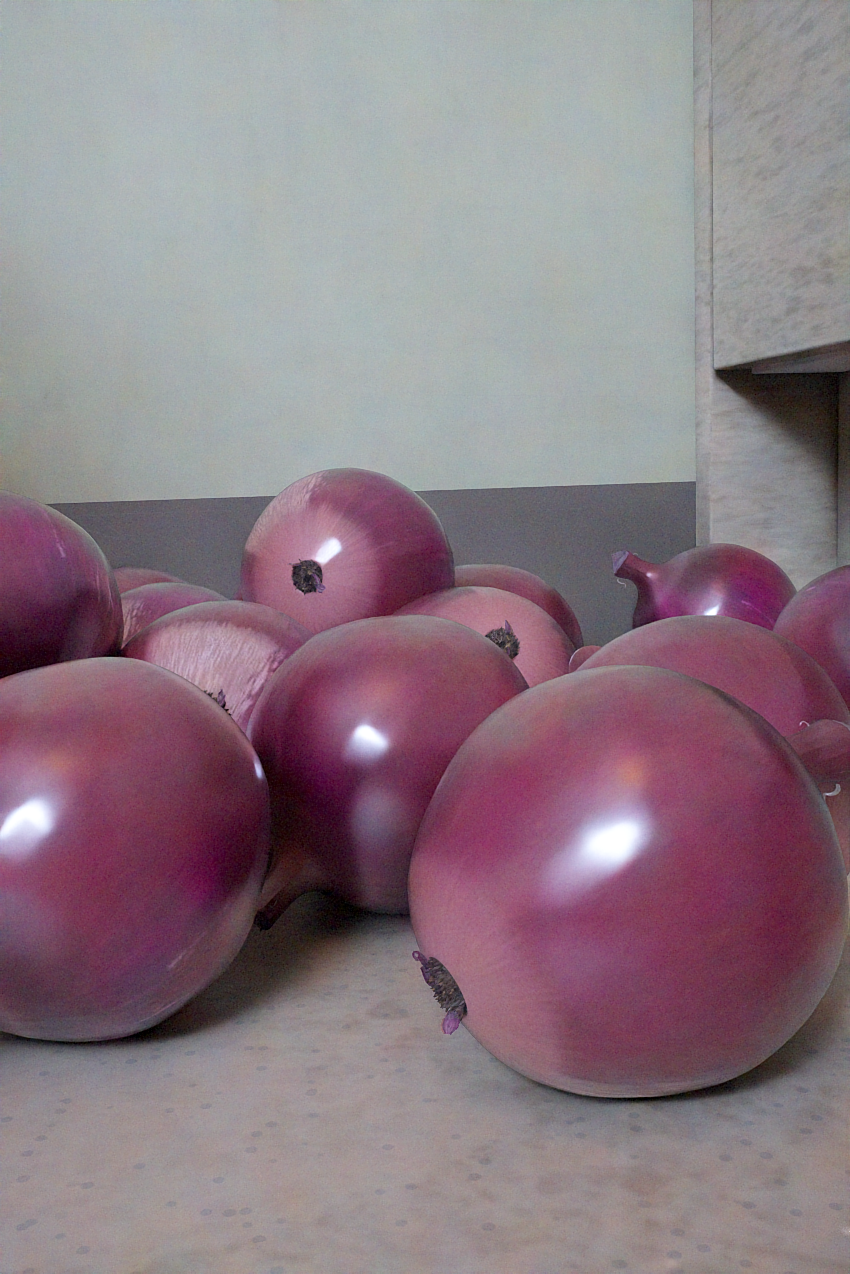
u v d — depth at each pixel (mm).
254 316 579
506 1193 190
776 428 609
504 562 613
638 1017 190
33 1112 220
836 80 474
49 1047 245
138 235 565
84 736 224
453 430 602
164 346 572
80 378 567
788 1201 186
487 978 197
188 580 585
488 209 593
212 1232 183
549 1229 181
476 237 594
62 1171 201
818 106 488
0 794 217
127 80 557
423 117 583
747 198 552
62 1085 229
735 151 561
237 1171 199
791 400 609
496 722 217
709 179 590
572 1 590
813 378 610
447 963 204
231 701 333
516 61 588
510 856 195
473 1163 199
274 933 303
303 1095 223
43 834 214
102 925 216
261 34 565
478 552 610
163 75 559
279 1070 232
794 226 512
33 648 322
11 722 226
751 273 552
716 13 572
